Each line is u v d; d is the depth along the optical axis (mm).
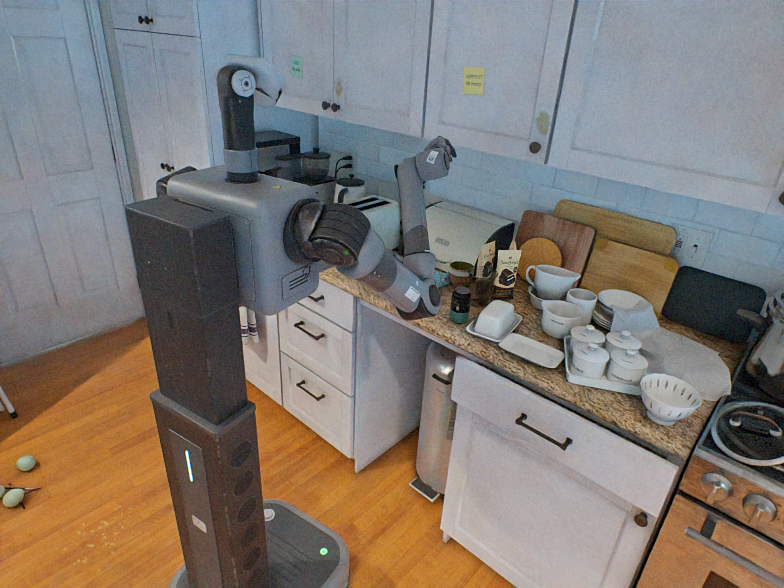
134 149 2683
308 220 955
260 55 2184
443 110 1659
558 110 1402
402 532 1942
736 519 1077
